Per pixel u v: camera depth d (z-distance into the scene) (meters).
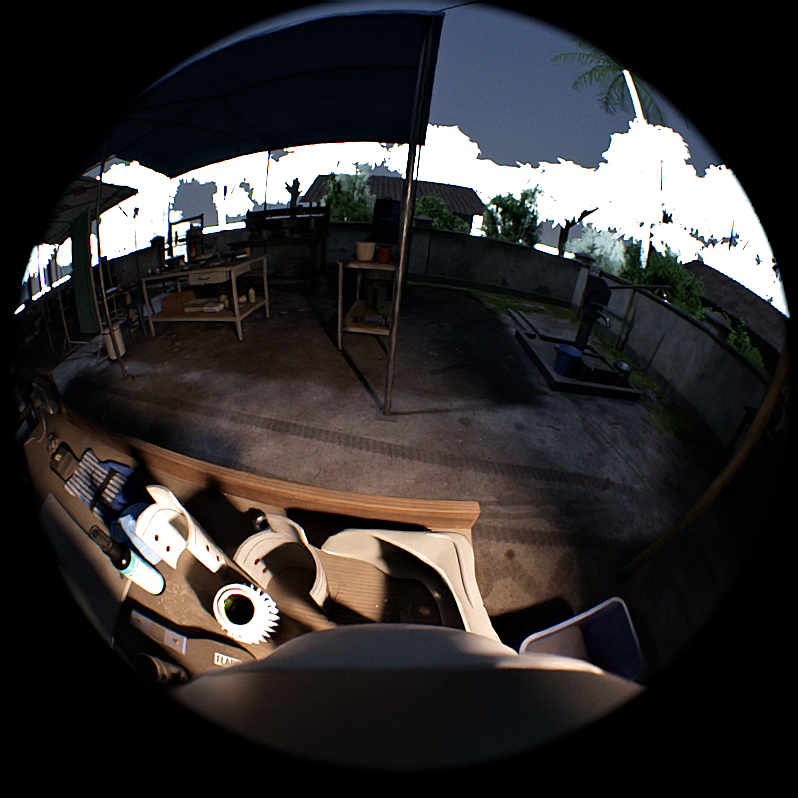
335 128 2.856
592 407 2.125
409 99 2.207
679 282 3.405
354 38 0.769
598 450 1.663
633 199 8.080
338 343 2.455
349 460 1.472
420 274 5.129
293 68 1.186
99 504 0.249
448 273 5.099
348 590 0.289
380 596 0.287
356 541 0.318
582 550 1.035
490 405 2.020
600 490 1.358
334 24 0.521
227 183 15.436
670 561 0.832
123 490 0.298
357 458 1.491
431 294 4.447
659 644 0.428
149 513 0.220
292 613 0.247
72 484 0.237
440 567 0.280
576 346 2.740
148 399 1.609
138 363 2.003
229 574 0.268
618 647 0.434
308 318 3.126
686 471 1.426
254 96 1.761
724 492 1.130
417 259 4.974
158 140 1.819
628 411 2.125
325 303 3.630
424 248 4.852
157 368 1.973
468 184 14.126
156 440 1.314
